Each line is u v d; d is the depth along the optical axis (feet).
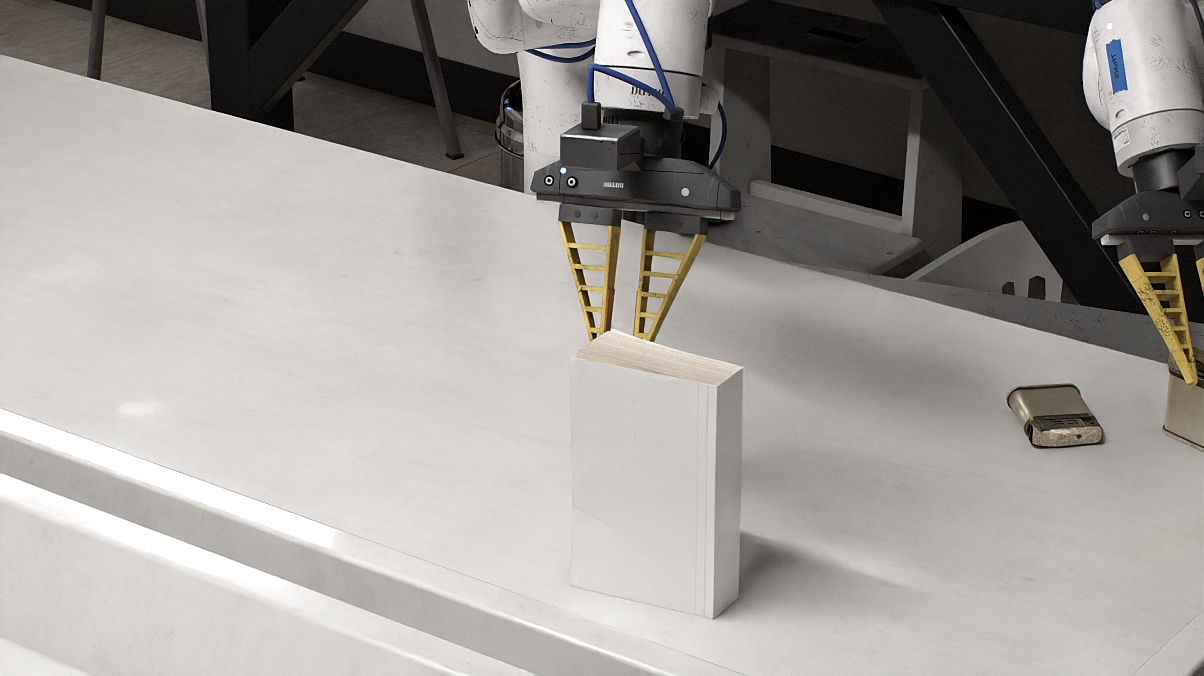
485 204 8.872
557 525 6.949
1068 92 15.040
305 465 7.241
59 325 8.032
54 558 6.394
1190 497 7.085
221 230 8.676
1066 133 15.127
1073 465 7.245
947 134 13.882
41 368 7.771
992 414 7.514
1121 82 7.395
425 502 7.058
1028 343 7.925
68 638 6.342
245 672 6.079
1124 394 7.626
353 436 7.393
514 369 7.767
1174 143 7.304
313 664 5.991
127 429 7.429
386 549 6.280
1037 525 6.951
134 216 8.779
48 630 6.375
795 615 6.552
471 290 8.260
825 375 7.734
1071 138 15.117
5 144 9.353
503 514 7.001
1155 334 8.986
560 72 8.835
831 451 7.316
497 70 17.553
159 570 6.236
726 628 6.498
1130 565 6.768
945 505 7.046
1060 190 11.385
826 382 7.693
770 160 14.794
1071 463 7.255
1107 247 11.369
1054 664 6.354
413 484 7.146
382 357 7.838
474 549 6.838
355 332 7.990
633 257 8.485
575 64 8.836
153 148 9.320
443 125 17.107
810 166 16.250
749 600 6.615
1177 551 6.831
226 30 14.147
